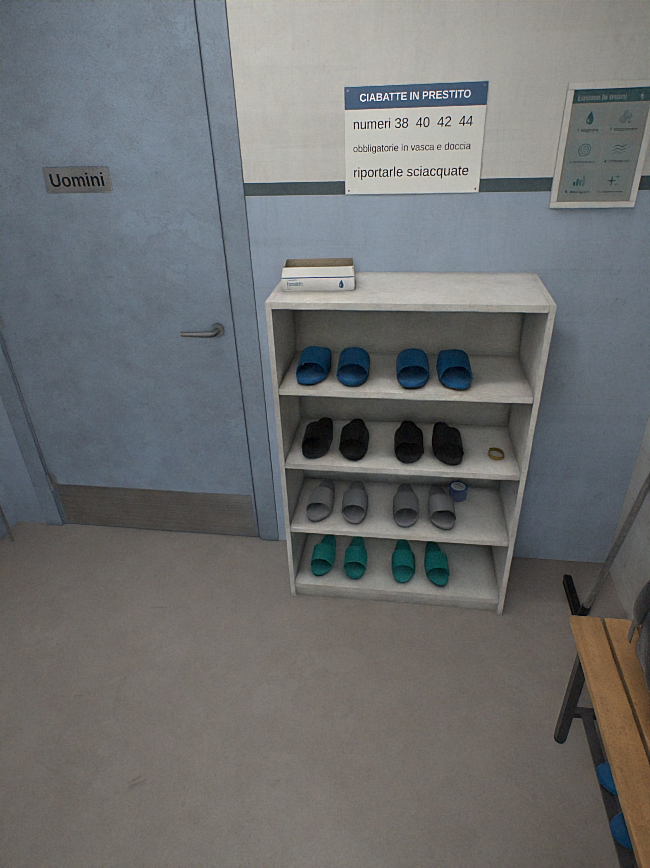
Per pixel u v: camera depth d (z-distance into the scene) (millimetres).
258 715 1908
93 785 1731
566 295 1908
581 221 1787
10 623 2284
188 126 1810
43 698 1990
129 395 2366
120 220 1996
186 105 1780
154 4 1657
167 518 2689
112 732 1874
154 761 1787
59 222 2031
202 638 2188
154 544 2661
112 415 2430
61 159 1918
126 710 1940
